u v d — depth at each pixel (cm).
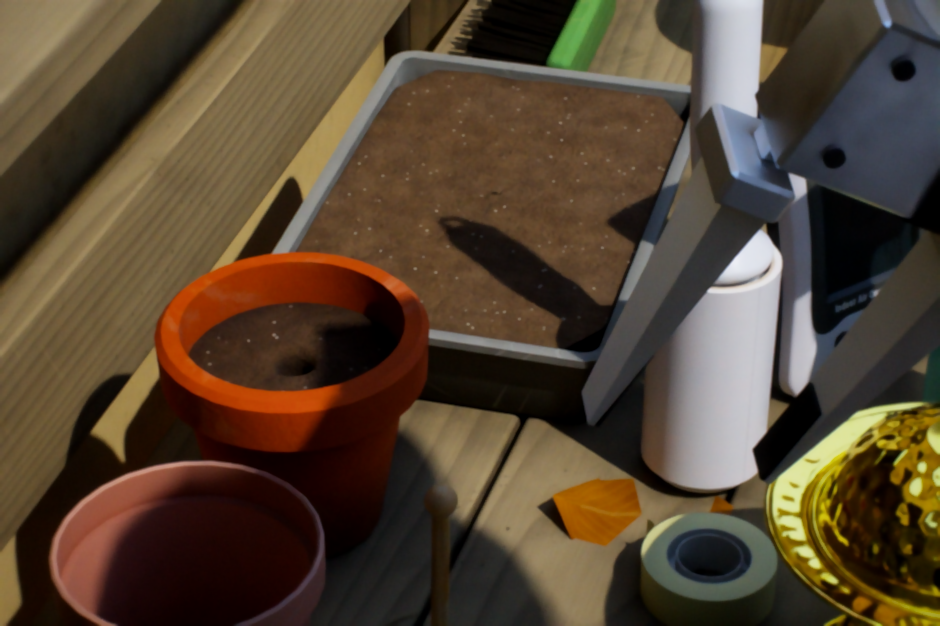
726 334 101.9
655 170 121.6
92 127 115.1
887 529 87.7
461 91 128.1
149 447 128.9
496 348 108.7
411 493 107.5
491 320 111.1
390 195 119.8
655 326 71.0
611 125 125.2
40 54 60.1
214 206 120.6
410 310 101.5
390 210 118.8
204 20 125.9
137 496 94.9
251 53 121.8
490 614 101.0
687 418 104.4
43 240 112.2
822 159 66.6
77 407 109.1
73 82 61.7
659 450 106.3
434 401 113.0
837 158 66.4
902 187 67.5
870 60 64.5
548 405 110.9
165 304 116.8
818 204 108.1
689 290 70.1
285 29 125.8
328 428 97.2
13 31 61.0
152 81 120.9
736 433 104.9
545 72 129.0
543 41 134.1
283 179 141.2
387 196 119.8
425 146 123.7
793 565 88.8
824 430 74.7
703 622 99.5
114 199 110.6
